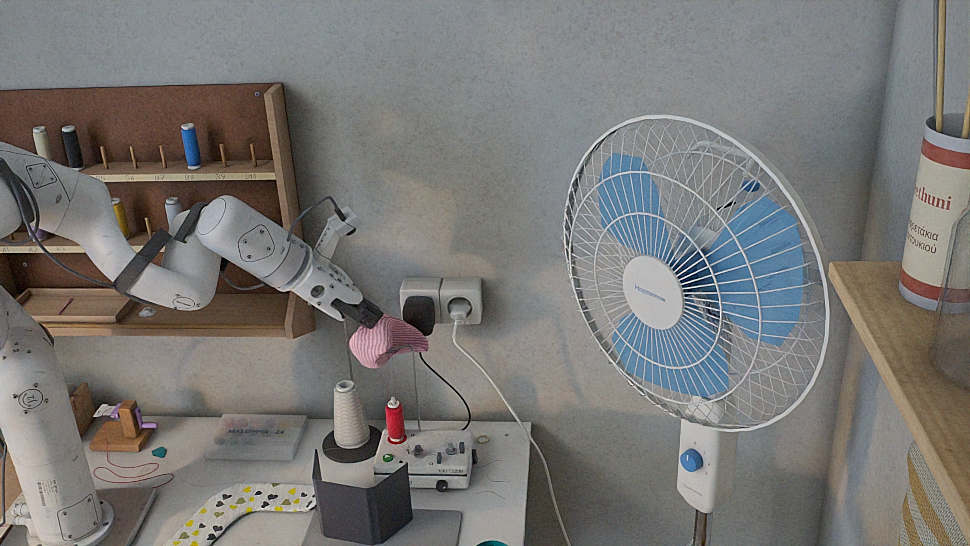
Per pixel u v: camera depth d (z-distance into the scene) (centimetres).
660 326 116.3
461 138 143.7
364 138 145.0
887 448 134.4
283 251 125.8
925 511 82.6
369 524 135.7
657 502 172.0
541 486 172.4
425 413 167.1
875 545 139.4
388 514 137.3
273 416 170.1
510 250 151.5
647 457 167.6
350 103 142.6
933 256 86.8
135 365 167.6
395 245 152.8
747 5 131.6
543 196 146.9
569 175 145.0
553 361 160.2
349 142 145.5
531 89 139.5
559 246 150.5
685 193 144.8
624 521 174.6
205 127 145.5
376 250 153.4
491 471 152.5
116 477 154.7
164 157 144.9
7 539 140.1
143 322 150.7
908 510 87.9
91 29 140.6
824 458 164.8
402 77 140.2
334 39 138.4
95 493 140.0
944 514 79.4
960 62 108.6
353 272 155.6
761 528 172.8
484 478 151.0
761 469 166.9
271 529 142.2
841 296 94.8
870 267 97.4
